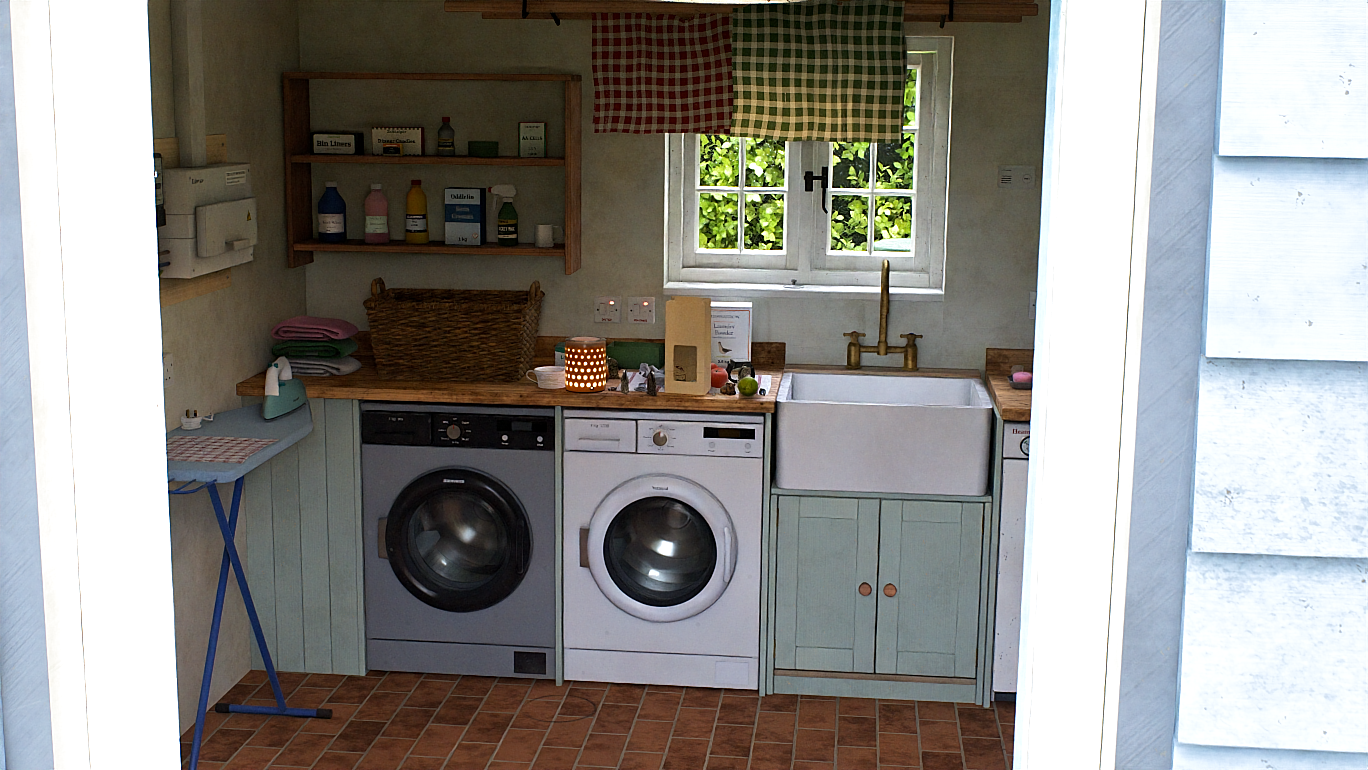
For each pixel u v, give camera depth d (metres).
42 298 1.457
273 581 5.055
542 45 5.295
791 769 4.413
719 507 4.839
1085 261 1.385
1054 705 1.455
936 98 5.296
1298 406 1.310
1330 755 1.359
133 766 1.569
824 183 5.349
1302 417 1.310
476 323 4.945
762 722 4.739
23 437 1.451
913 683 4.913
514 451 4.906
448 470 4.911
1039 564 1.480
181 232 4.301
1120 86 1.357
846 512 4.833
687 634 4.944
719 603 4.916
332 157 5.232
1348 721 1.340
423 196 5.307
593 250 5.392
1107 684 1.441
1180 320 1.321
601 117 4.374
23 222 1.420
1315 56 1.257
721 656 4.948
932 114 5.323
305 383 4.934
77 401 1.509
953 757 4.503
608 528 4.876
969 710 4.846
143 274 1.528
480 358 4.971
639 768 4.409
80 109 1.461
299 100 5.312
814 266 5.461
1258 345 1.293
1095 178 1.372
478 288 5.458
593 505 4.907
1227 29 1.263
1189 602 1.347
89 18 1.446
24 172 1.418
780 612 4.909
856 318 5.333
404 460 4.950
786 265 5.477
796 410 4.777
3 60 1.394
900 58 3.864
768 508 4.838
